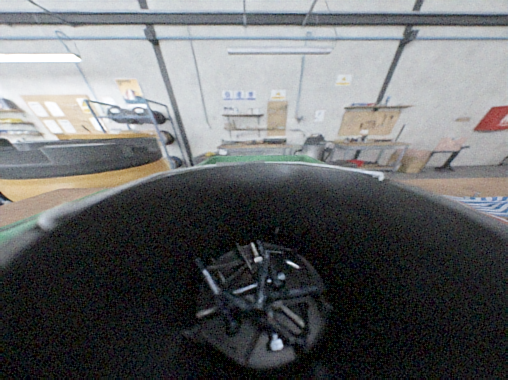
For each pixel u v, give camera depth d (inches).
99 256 4.65
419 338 3.52
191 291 9.39
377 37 99.92
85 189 30.21
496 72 115.37
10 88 110.35
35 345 2.33
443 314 3.44
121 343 3.60
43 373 2.13
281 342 7.03
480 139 147.81
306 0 90.28
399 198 6.11
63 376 2.26
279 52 81.91
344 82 115.57
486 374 2.24
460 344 2.78
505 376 2.10
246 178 11.07
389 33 100.20
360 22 94.68
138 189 6.80
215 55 103.60
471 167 158.33
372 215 7.21
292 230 12.51
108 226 5.33
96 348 3.02
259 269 10.42
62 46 98.23
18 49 98.31
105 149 33.53
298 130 131.84
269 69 109.25
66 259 3.76
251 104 122.29
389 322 4.69
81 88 111.89
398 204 6.12
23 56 83.31
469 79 117.46
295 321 8.11
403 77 115.11
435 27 99.29
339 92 119.50
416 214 5.41
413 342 3.57
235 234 13.10
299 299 9.46
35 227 3.91
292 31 97.96
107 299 4.17
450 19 95.34
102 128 102.26
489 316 2.73
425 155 133.57
